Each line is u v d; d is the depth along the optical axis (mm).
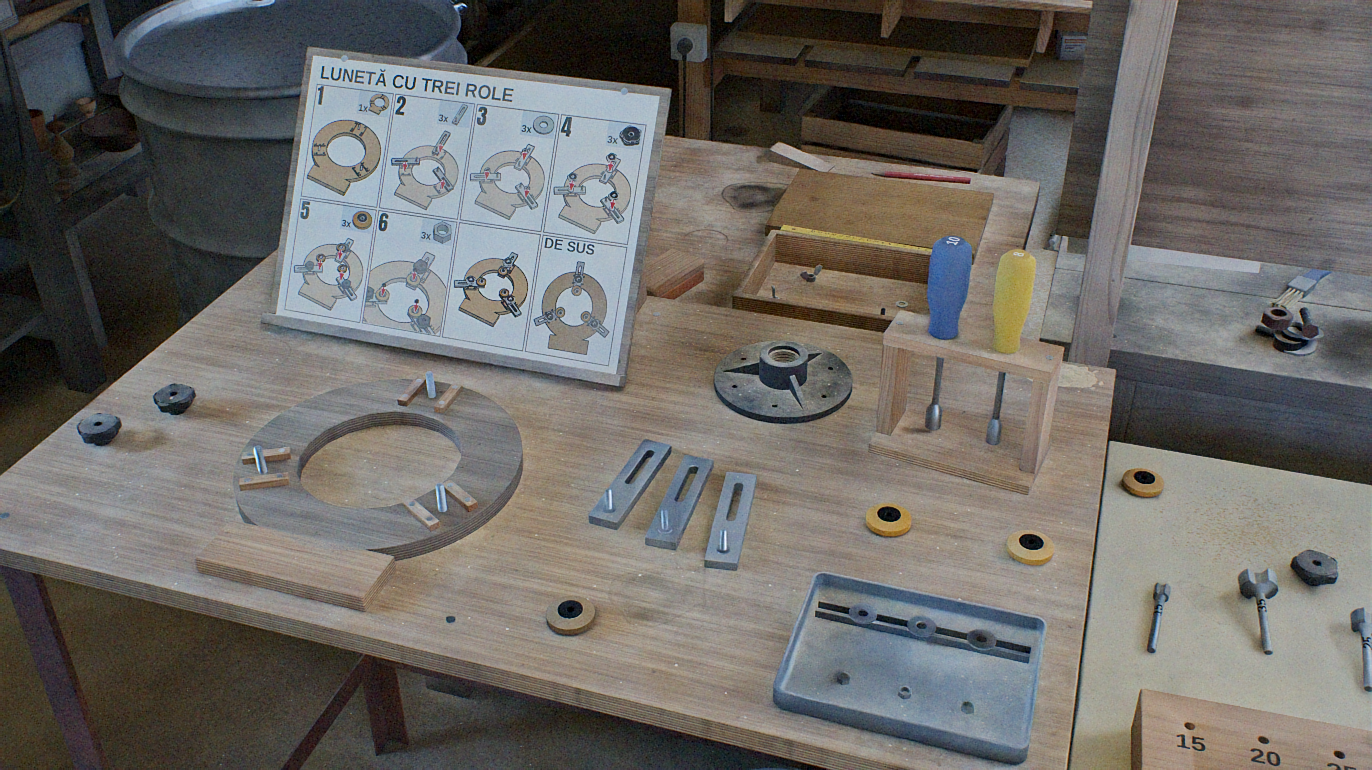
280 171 2402
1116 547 1378
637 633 1171
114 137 3325
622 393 1476
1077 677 1124
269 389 1492
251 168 2398
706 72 3529
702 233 2000
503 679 1145
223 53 2531
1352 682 1223
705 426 1423
